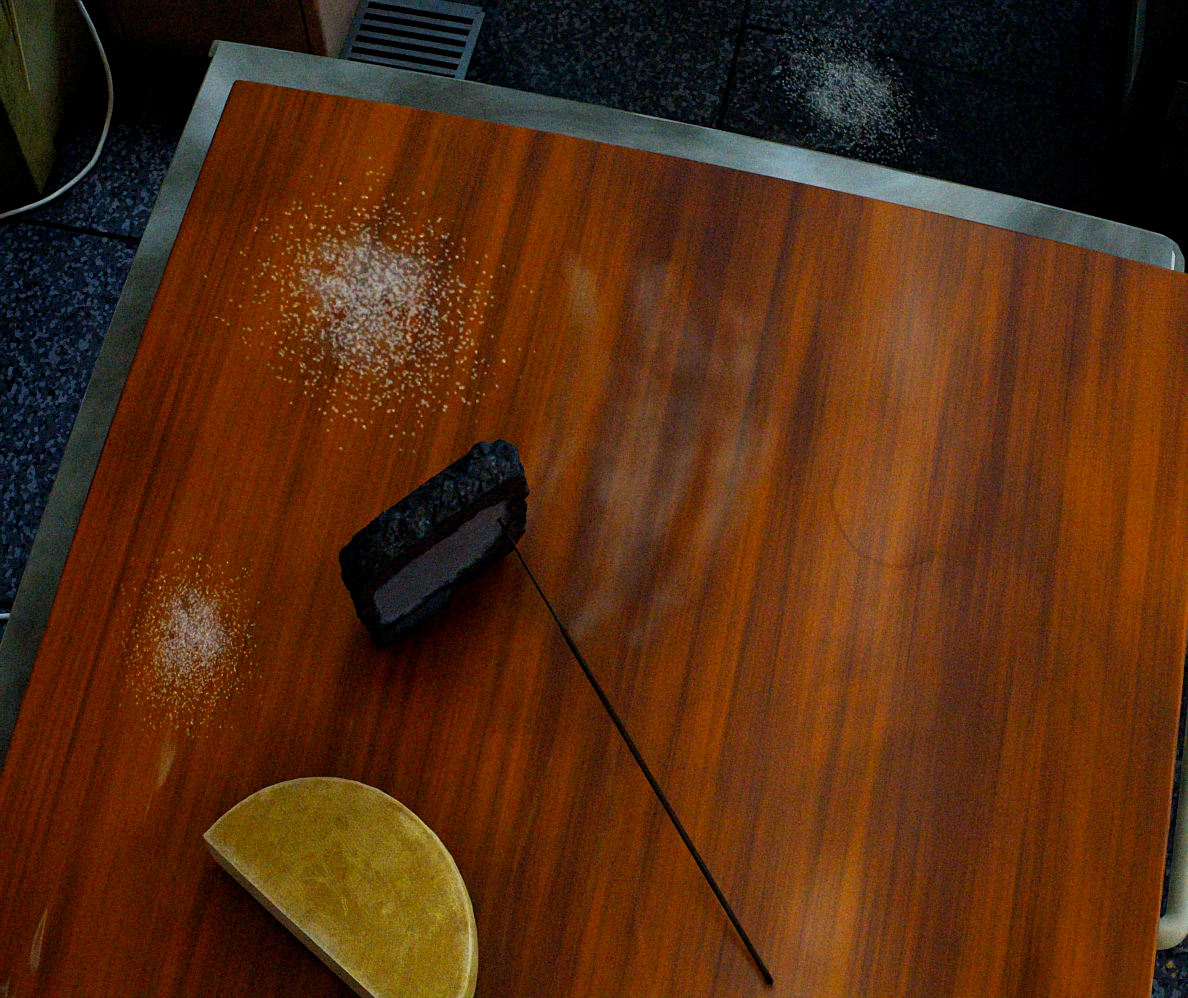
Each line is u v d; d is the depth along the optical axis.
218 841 0.782
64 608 0.852
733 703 0.845
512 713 0.840
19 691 0.910
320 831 0.787
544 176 0.944
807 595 0.864
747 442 0.892
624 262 0.926
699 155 1.035
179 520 0.869
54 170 1.936
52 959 0.792
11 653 0.917
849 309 0.920
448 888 0.782
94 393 0.971
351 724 0.836
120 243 1.903
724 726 0.841
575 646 0.800
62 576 0.858
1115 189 1.961
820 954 0.805
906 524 0.879
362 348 0.905
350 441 0.886
